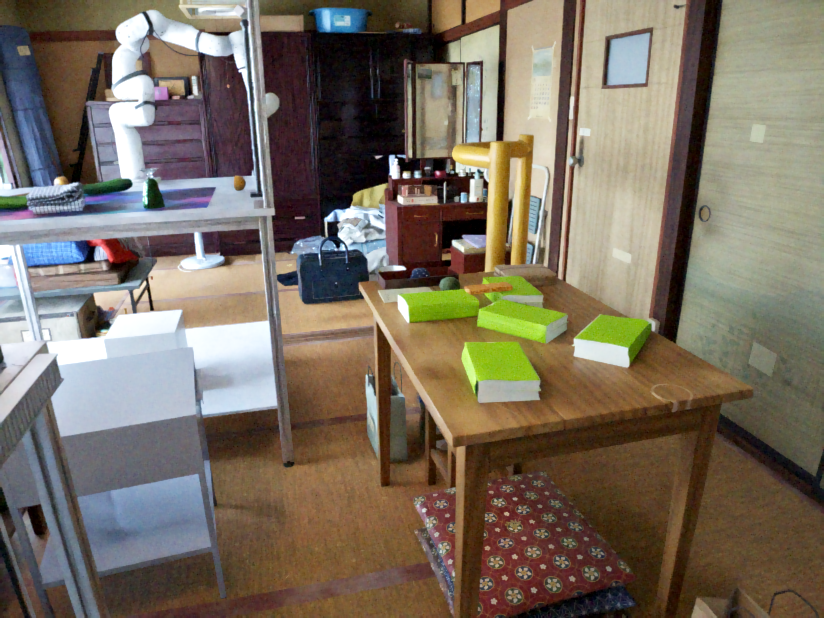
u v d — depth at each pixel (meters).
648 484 1.907
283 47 4.565
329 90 4.761
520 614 1.290
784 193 1.877
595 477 1.950
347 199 5.095
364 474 1.986
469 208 3.809
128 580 1.521
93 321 3.233
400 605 1.449
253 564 1.584
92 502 1.561
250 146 4.747
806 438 1.875
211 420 2.336
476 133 3.878
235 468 2.020
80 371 1.497
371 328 3.306
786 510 1.757
